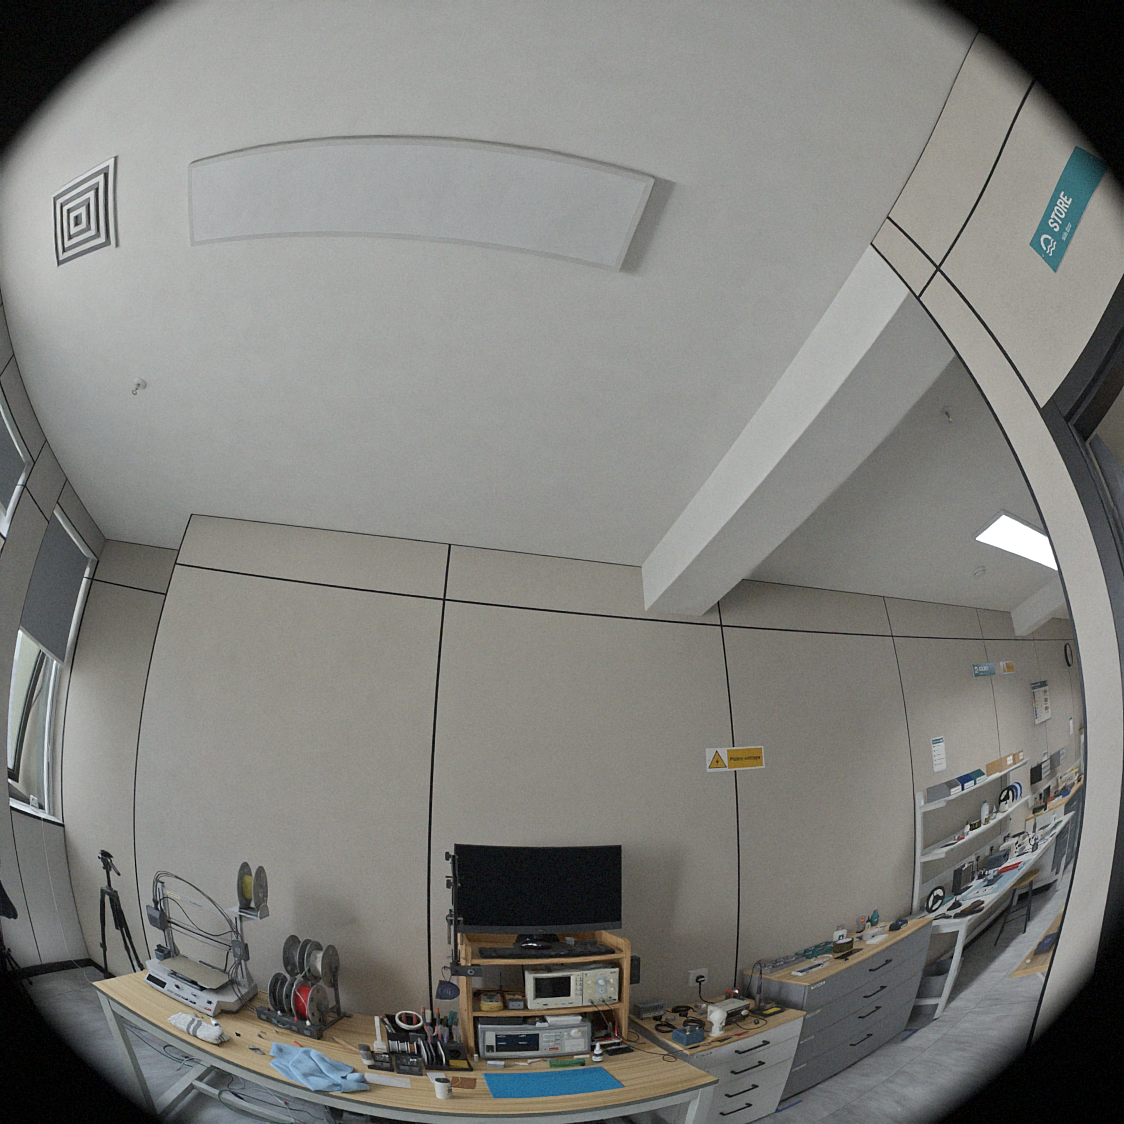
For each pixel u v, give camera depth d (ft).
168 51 0.966
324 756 6.188
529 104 2.731
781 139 2.758
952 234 2.385
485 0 1.721
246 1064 1.753
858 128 2.387
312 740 6.244
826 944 5.819
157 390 4.915
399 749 6.494
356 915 5.246
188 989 2.710
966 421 5.237
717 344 4.812
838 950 5.180
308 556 7.446
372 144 2.852
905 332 3.474
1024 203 1.348
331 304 4.330
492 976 5.209
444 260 4.032
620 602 8.295
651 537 7.939
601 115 2.812
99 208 2.337
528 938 5.229
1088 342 1.266
